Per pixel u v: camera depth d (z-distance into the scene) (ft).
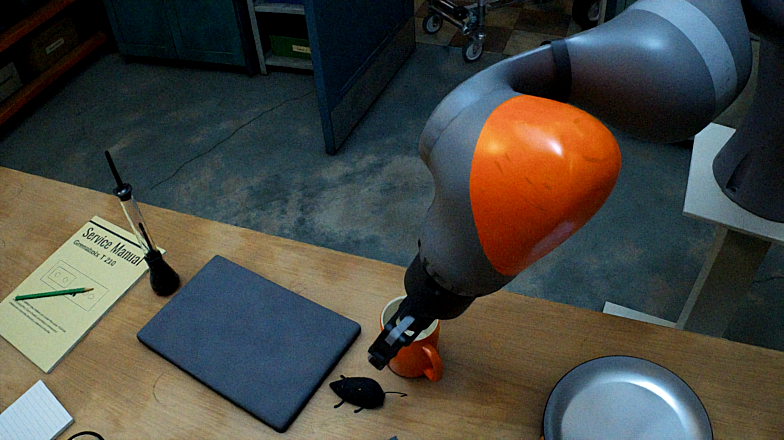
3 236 3.599
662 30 1.554
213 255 3.368
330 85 7.622
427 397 2.652
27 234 3.598
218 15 9.249
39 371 2.825
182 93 9.819
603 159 1.430
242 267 3.204
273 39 9.698
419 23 11.094
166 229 3.548
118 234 3.513
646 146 8.057
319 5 6.845
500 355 2.786
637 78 1.593
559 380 2.564
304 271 3.243
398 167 8.002
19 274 3.339
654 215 7.072
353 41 8.031
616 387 2.600
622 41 1.592
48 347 2.912
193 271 3.286
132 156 8.610
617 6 8.570
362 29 8.205
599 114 1.801
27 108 10.022
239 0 9.100
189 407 2.665
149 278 3.265
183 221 3.590
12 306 3.128
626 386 2.598
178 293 3.088
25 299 3.163
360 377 2.631
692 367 2.641
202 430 2.577
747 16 1.847
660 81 1.563
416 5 11.704
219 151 8.527
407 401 2.643
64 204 3.791
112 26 10.183
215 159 8.395
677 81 1.546
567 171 1.393
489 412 2.576
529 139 1.434
